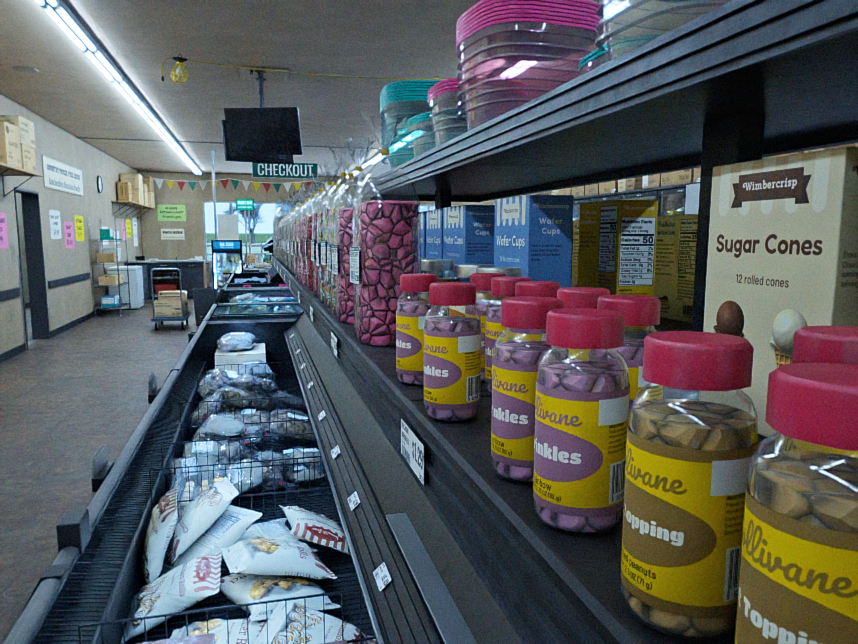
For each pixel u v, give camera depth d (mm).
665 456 237
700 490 233
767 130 771
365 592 1302
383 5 5012
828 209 434
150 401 2542
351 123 10206
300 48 6160
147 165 16295
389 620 1192
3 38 5875
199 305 11098
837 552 168
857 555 166
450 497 410
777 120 705
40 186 9581
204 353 4797
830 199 432
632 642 225
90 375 7179
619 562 305
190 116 9652
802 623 175
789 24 387
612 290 1042
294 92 8033
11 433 5057
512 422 395
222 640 1560
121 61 6635
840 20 351
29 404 5932
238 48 6166
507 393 394
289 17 5292
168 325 11251
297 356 3814
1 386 6641
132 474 2466
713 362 231
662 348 239
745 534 193
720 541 235
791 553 175
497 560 331
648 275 1042
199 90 7938
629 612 264
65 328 10575
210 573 1811
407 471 1582
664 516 239
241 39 5885
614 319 320
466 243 1188
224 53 6335
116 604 1666
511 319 393
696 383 233
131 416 5546
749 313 507
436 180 1457
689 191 2761
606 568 299
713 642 245
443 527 1279
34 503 3732
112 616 1619
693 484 233
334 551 2238
